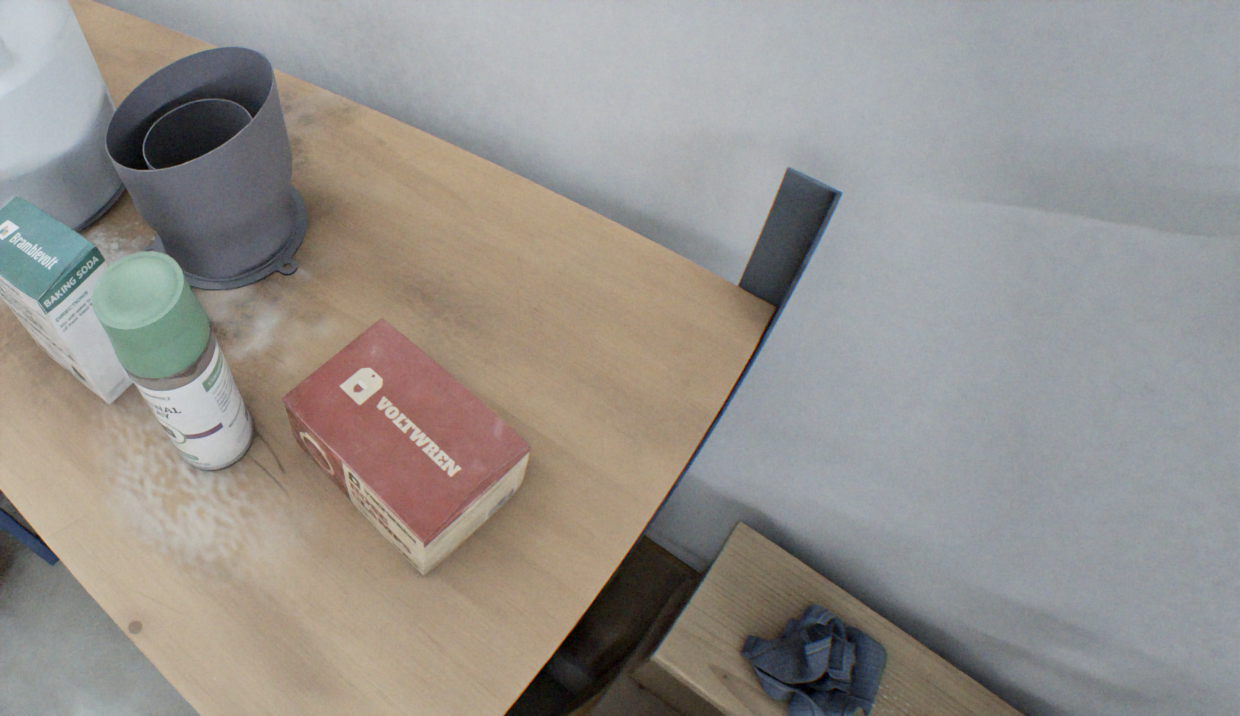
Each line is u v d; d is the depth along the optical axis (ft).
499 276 1.677
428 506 1.234
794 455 1.798
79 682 5.846
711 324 1.442
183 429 1.467
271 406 1.660
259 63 1.710
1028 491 1.185
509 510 1.370
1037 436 1.108
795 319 1.533
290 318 1.781
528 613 1.248
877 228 1.213
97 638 6.035
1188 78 0.607
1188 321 0.748
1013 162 0.903
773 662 1.684
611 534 1.278
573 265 1.633
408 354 1.416
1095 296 0.879
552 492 1.362
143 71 2.537
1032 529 1.216
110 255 2.068
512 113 1.880
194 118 1.873
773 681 1.672
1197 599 0.903
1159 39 0.617
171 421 1.450
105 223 2.148
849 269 1.326
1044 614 1.282
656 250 1.586
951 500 1.394
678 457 1.314
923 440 1.385
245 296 1.857
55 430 1.786
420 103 2.144
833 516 1.795
